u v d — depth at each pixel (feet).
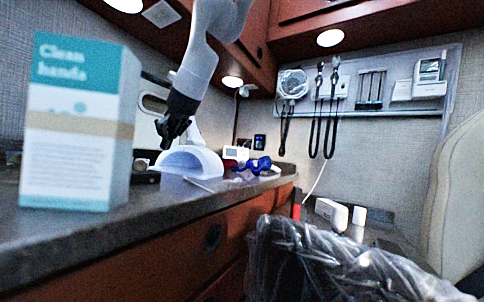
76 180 0.671
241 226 1.631
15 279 0.451
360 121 3.058
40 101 0.649
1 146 1.405
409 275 0.870
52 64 0.649
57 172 0.663
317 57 3.493
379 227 2.476
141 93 1.970
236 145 4.430
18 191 0.806
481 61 2.356
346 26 2.618
